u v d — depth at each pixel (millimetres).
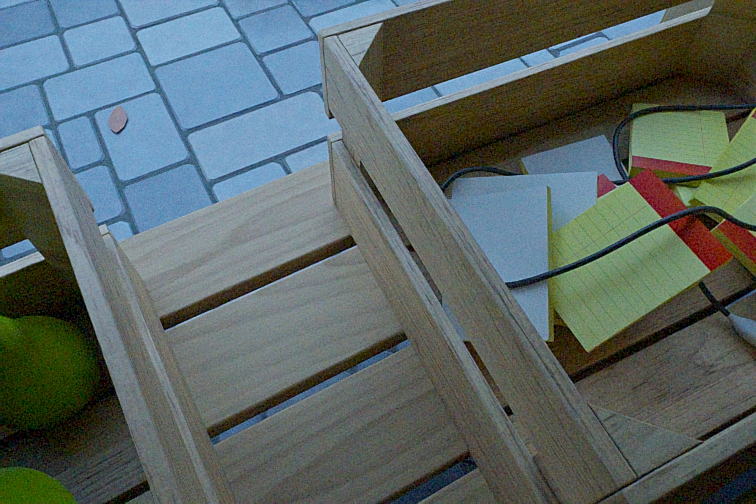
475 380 329
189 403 368
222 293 451
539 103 507
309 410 399
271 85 897
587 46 954
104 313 250
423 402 402
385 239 385
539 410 254
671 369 402
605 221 381
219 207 493
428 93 891
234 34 964
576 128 527
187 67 919
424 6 370
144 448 219
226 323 434
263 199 498
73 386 349
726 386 396
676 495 371
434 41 395
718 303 415
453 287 298
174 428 266
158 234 478
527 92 486
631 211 377
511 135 526
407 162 298
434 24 383
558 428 242
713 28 522
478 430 348
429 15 375
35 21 979
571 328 372
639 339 414
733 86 552
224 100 878
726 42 528
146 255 466
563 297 379
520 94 484
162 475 214
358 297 447
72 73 909
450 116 466
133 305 354
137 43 954
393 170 319
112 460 366
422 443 387
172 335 429
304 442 387
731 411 386
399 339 438
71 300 412
